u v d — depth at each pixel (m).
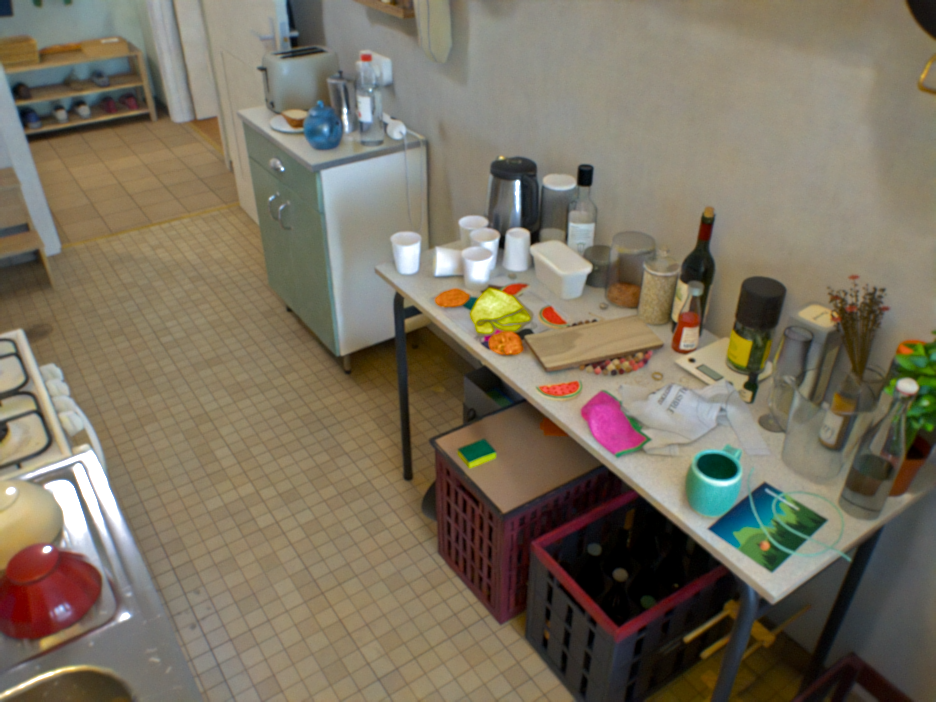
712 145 1.681
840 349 1.581
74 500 1.292
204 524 2.377
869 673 1.554
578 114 1.999
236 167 4.054
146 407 2.838
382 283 2.837
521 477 1.936
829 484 1.440
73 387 2.936
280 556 2.276
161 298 3.464
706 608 1.843
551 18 1.968
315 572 2.228
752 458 1.498
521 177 2.089
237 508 2.431
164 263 3.724
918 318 1.424
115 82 5.224
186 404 2.852
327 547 2.303
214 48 3.734
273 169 2.794
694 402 1.581
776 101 1.521
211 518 2.399
